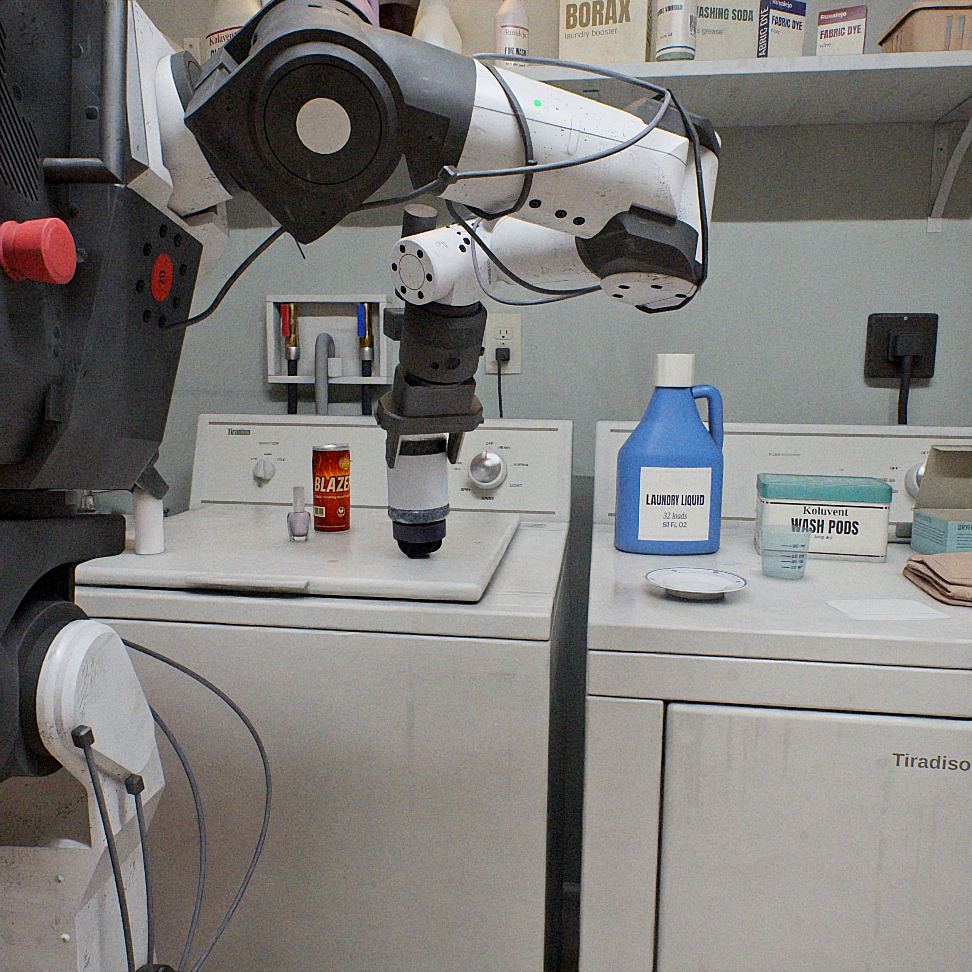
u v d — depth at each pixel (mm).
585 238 623
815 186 1525
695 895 891
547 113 550
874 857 860
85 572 983
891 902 864
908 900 861
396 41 521
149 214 513
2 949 588
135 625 963
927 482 1216
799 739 854
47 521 519
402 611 917
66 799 603
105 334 492
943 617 897
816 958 883
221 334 1711
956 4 1250
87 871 574
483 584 948
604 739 886
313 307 1666
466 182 558
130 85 475
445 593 927
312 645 937
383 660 928
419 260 805
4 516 508
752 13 1400
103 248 473
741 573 1085
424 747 935
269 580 940
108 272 481
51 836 579
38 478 477
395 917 969
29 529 498
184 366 1731
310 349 1678
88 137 474
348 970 986
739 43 1405
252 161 484
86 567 986
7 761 494
